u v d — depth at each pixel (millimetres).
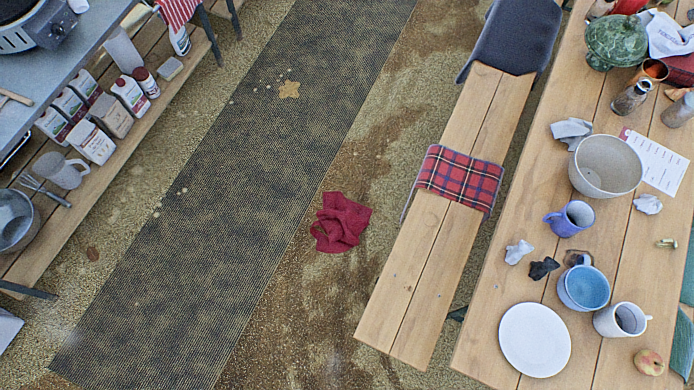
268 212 2042
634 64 1337
